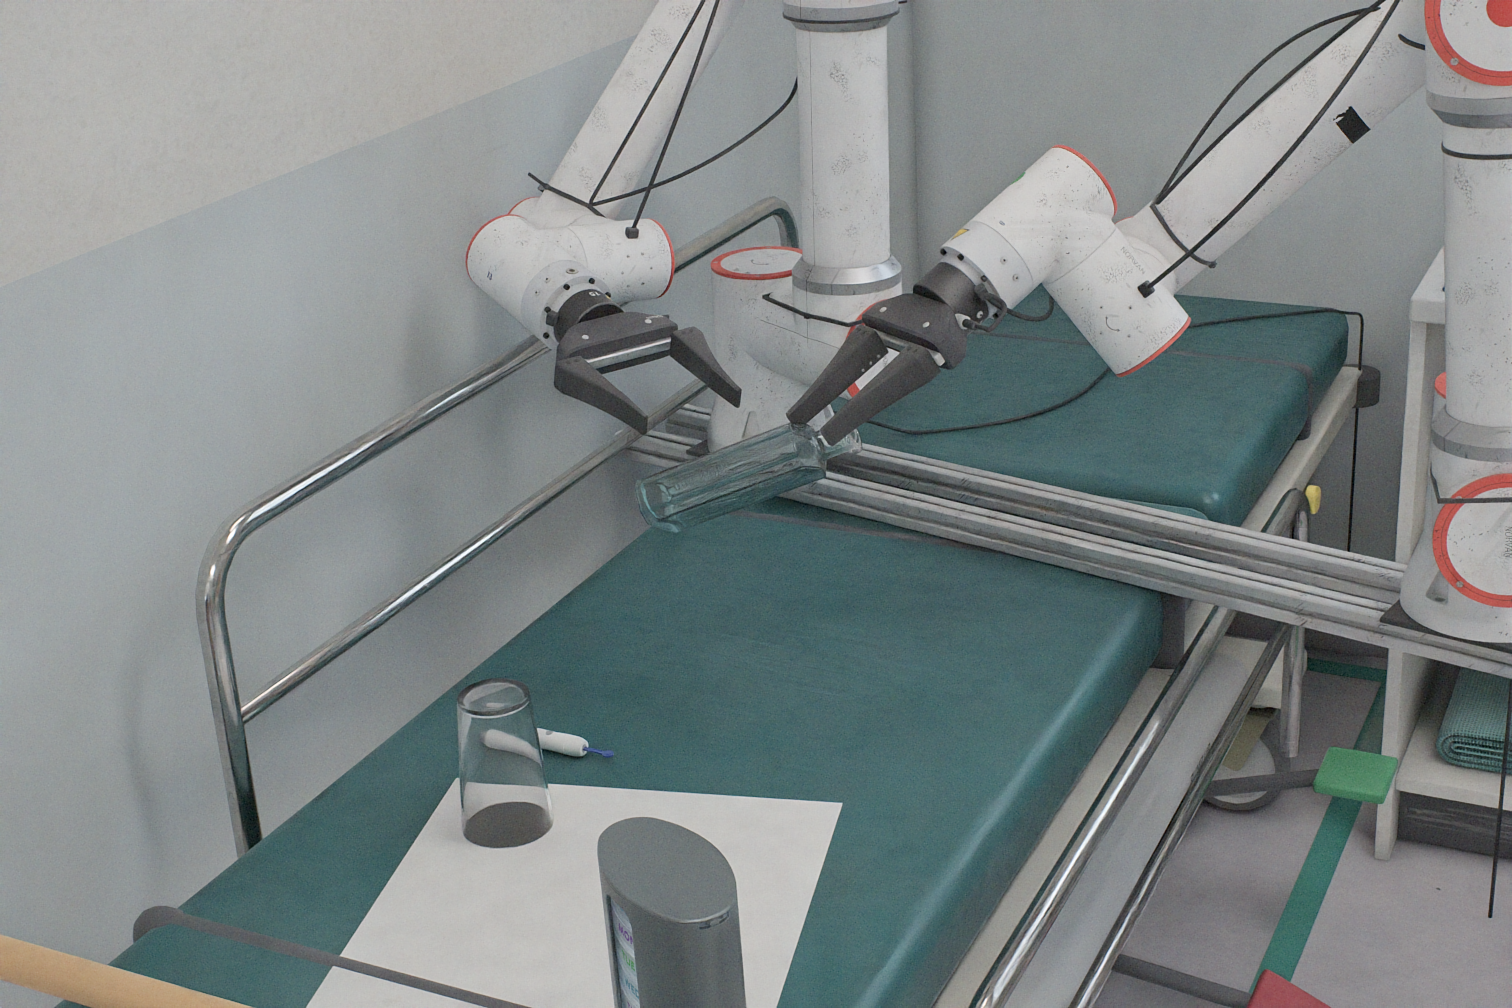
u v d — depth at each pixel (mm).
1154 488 2305
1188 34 2986
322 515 1993
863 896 1601
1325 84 1747
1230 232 1819
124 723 1779
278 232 1883
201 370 1812
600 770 1798
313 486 1800
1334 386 2823
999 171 3190
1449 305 1664
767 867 1645
